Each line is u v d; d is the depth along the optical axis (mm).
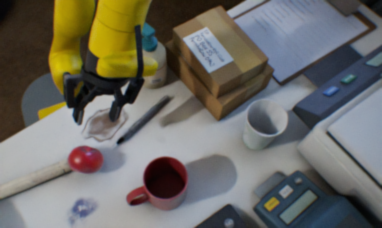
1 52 1779
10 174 719
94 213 681
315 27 884
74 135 757
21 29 1847
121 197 694
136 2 463
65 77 537
